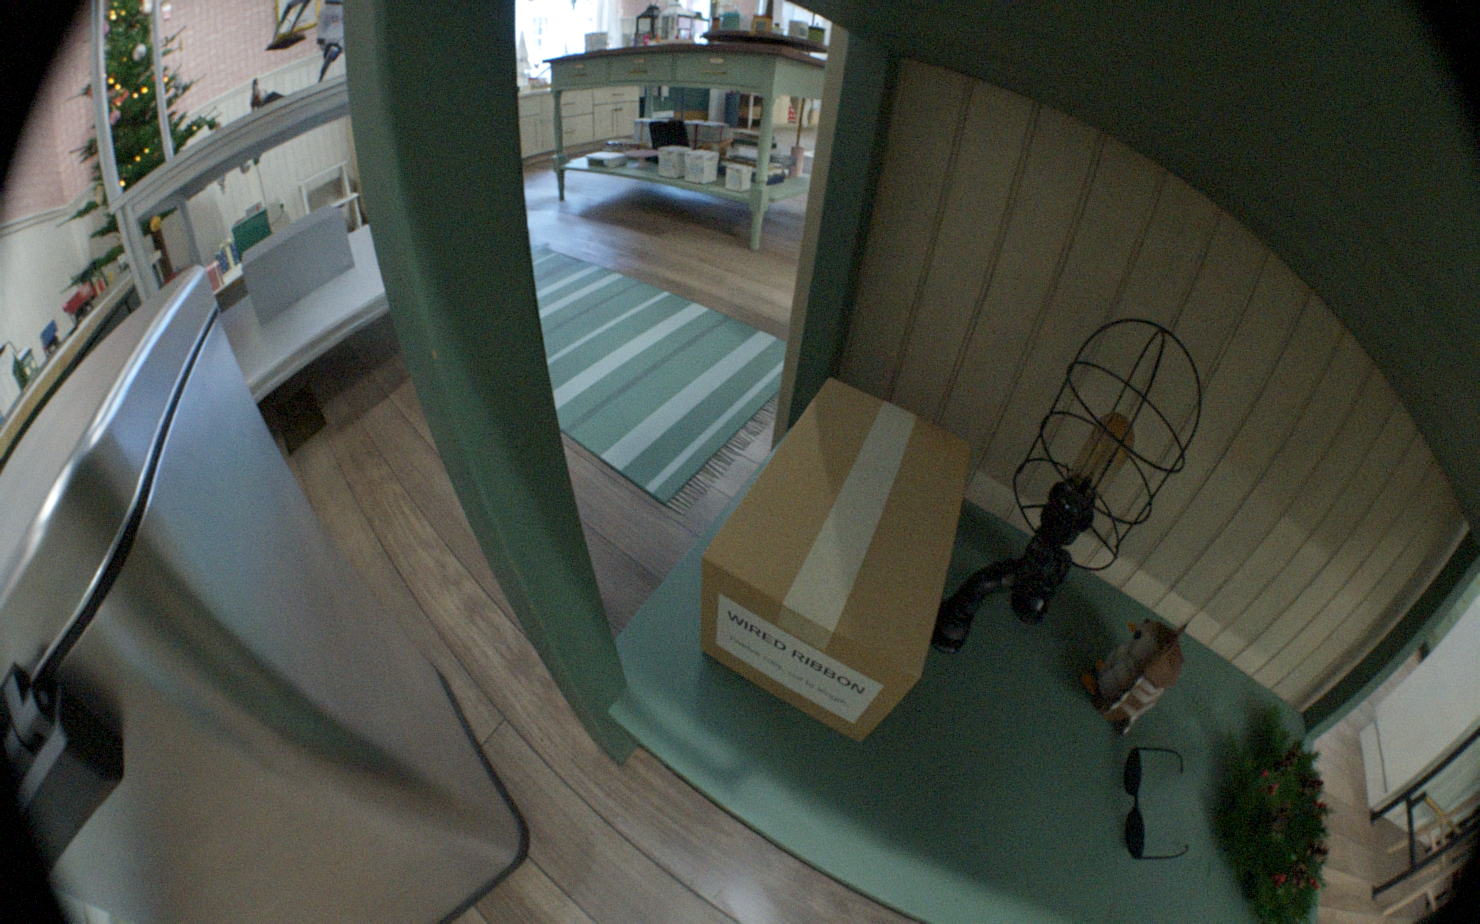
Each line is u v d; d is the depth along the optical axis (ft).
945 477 1.521
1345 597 0.934
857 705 1.244
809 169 11.340
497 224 0.467
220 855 0.243
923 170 1.632
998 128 1.360
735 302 4.741
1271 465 1.166
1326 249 0.306
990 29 0.526
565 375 3.560
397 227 0.358
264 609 0.474
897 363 2.209
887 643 1.081
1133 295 1.361
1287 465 1.098
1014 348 1.813
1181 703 1.429
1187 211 1.043
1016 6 0.366
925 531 1.344
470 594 2.171
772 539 1.267
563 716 1.847
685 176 5.951
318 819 0.475
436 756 1.034
